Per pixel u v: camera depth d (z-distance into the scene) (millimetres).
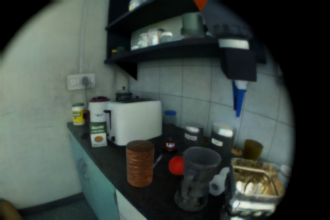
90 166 702
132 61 1024
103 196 648
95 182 703
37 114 887
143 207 326
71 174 1200
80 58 942
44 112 919
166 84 930
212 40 374
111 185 504
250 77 165
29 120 856
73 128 907
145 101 655
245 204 165
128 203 419
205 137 756
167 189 387
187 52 597
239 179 270
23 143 862
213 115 706
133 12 650
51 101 930
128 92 1207
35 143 930
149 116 656
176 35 735
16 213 753
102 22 923
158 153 593
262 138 485
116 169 484
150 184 411
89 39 930
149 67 1017
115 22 809
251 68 156
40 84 833
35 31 632
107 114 655
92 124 615
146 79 1077
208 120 740
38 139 940
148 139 691
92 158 584
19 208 899
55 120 993
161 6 551
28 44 646
